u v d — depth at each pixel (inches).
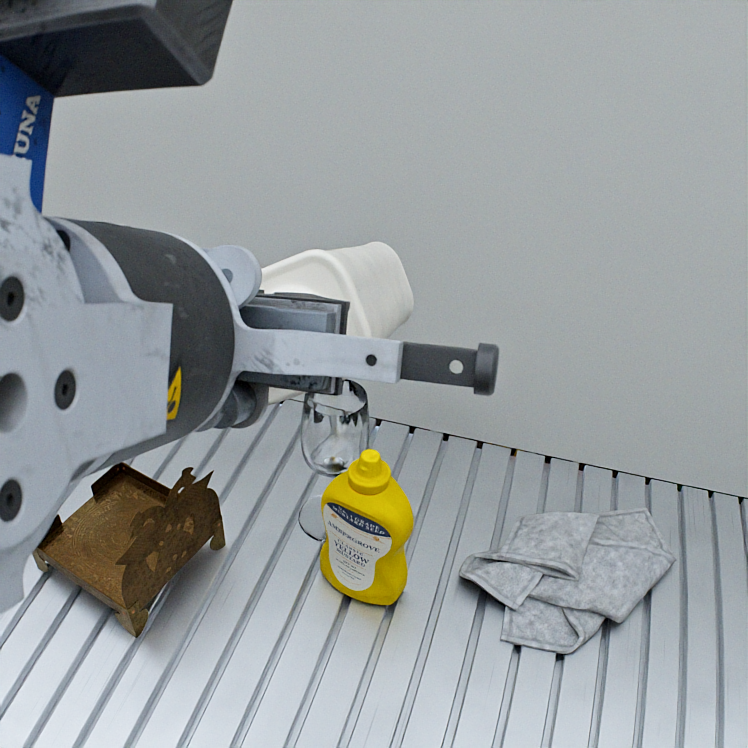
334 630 29.86
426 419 39.37
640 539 33.78
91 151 35.01
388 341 6.98
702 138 26.74
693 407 34.28
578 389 35.63
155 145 33.91
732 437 34.58
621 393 35.05
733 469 35.66
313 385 7.52
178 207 35.72
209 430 38.69
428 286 34.63
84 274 5.03
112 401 4.50
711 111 25.94
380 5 27.27
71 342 3.97
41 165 4.53
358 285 12.79
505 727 26.02
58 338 3.84
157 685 26.54
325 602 30.44
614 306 32.47
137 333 4.72
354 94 29.97
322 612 30.01
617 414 35.82
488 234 32.21
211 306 6.50
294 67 29.87
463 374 7.11
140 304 4.78
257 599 30.87
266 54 29.79
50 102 4.42
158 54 3.83
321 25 28.41
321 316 7.42
